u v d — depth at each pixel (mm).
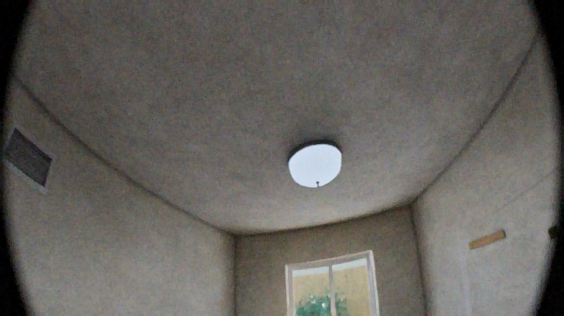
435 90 557
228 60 476
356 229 2163
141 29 341
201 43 421
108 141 669
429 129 768
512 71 354
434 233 1440
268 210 1600
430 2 307
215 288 1818
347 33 425
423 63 470
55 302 275
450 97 576
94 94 440
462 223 988
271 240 2405
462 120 697
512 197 462
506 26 231
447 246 1191
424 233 1657
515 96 390
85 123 534
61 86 341
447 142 878
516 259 369
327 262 2181
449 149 954
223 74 512
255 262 2333
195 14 356
